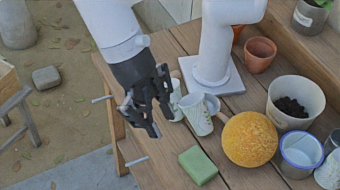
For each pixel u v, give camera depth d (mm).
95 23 621
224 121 1202
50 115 2196
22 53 2471
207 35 1160
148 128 730
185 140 1189
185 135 1200
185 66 1347
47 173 1982
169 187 1094
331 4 1096
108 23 619
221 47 1180
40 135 2115
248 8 1089
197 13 1961
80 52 2497
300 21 1145
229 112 1259
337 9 1172
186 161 1107
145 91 694
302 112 1249
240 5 1084
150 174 1647
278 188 1106
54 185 1941
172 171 1125
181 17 2140
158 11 2386
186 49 1422
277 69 1382
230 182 1111
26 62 2420
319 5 1113
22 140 2092
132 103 689
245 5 1086
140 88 695
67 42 2541
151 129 724
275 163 1154
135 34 648
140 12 2672
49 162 2020
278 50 1437
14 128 2135
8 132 2119
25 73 2373
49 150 2062
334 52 1132
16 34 2398
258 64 1310
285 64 1398
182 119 1247
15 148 2061
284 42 1390
